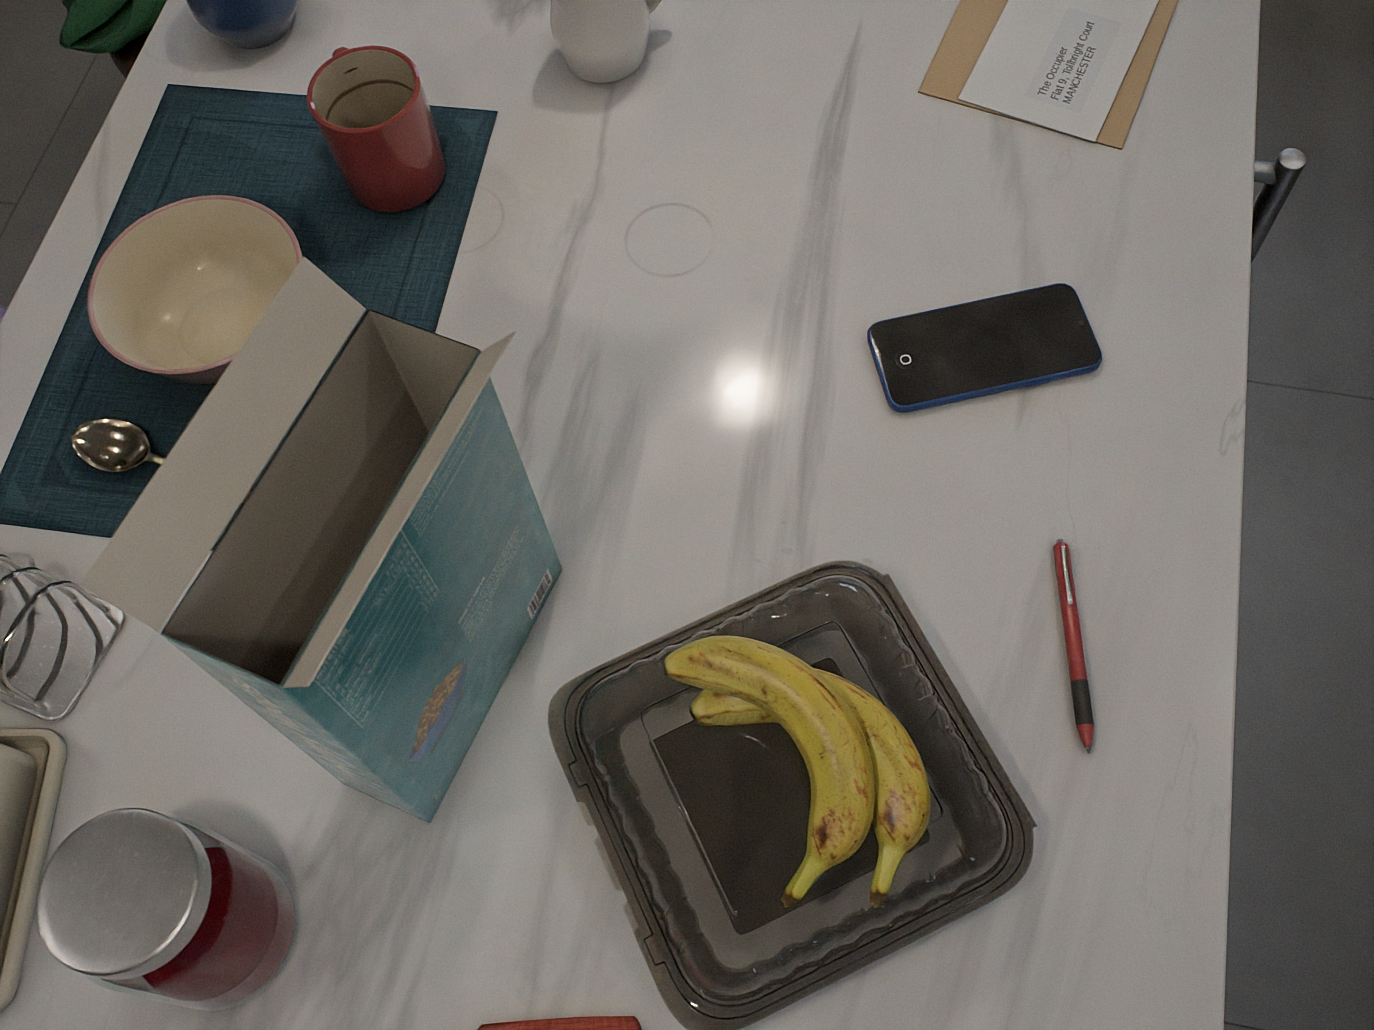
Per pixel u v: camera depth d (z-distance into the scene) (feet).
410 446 2.405
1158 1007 2.391
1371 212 6.715
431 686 2.353
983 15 3.465
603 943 2.497
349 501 2.259
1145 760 2.588
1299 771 5.503
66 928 2.098
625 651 2.751
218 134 3.436
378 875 2.577
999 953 2.447
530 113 3.415
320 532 2.201
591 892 2.539
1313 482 6.076
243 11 3.405
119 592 1.832
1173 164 3.222
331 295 2.053
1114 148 3.254
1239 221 3.137
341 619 1.773
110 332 2.961
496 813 2.618
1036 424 2.929
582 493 2.920
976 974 2.434
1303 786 5.475
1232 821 5.429
